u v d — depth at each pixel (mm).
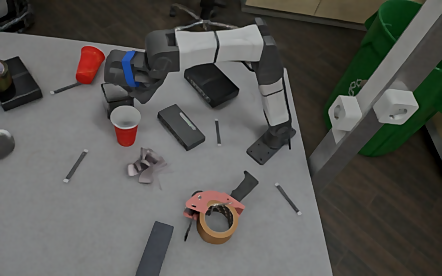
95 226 863
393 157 2304
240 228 934
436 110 1953
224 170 1033
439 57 708
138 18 2648
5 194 865
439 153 2280
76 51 1206
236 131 1133
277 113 961
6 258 778
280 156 1106
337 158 1005
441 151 2265
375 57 1854
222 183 1005
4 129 972
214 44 716
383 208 2045
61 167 939
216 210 935
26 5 2350
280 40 2837
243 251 899
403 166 2274
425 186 2209
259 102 1233
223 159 1056
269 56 745
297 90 2515
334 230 1896
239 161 1064
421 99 1788
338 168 1050
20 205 857
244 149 1095
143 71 739
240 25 2853
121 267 819
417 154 2365
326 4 2877
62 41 1222
